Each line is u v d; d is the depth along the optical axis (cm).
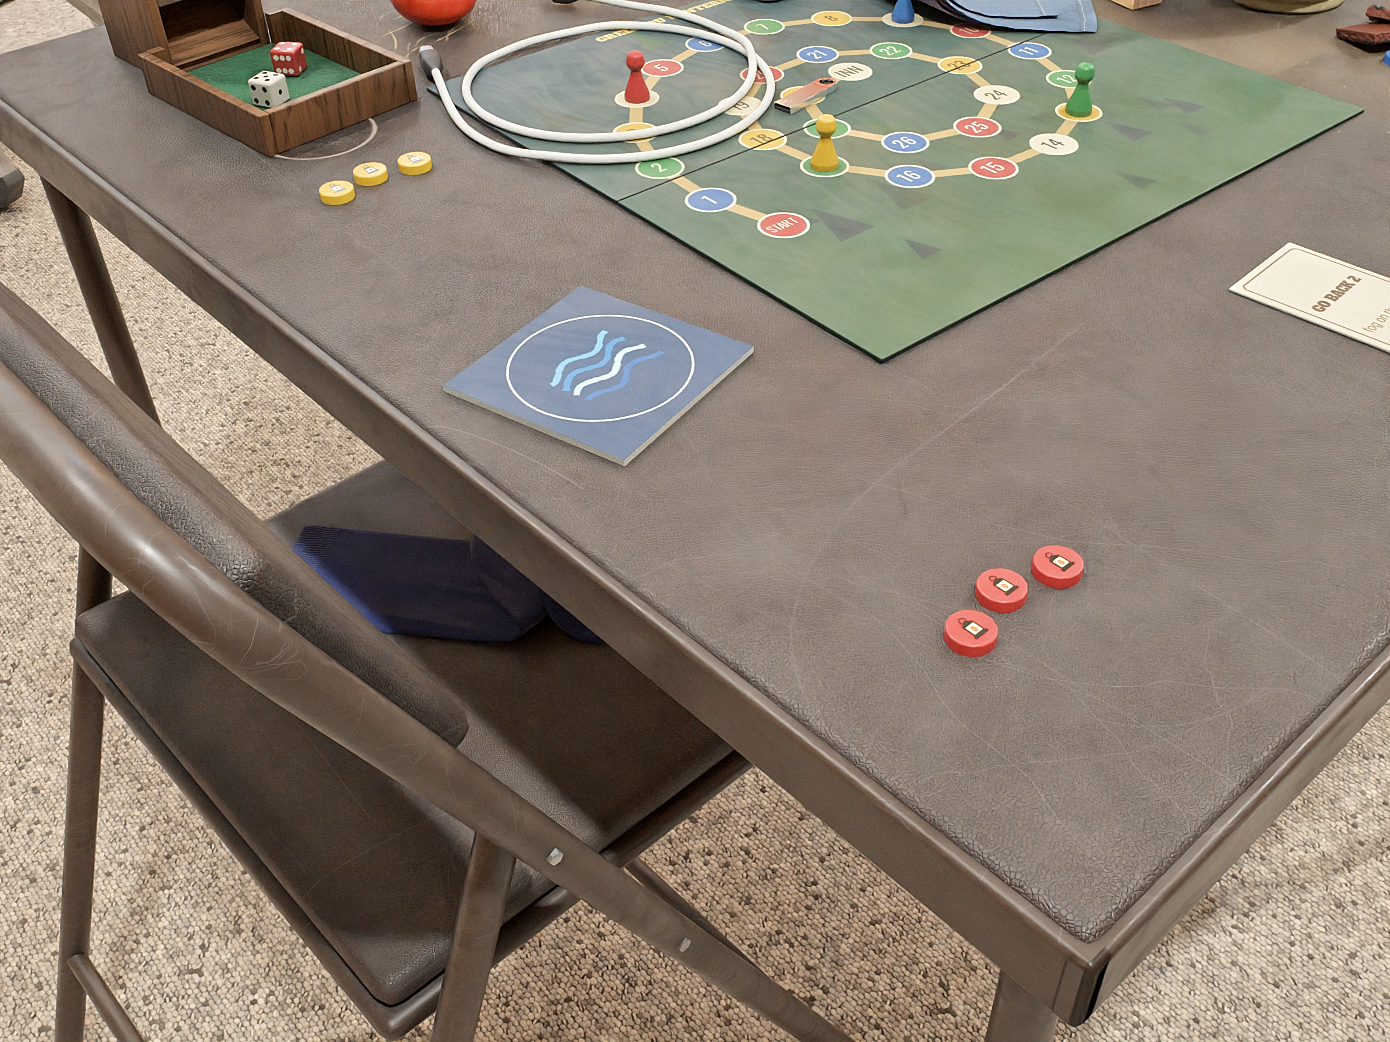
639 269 65.0
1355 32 82.8
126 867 124.8
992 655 45.5
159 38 80.8
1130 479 52.4
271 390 182.0
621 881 63.8
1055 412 55.7
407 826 71.8
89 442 47.2
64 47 87.5
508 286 64.1
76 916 98.7
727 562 49.2
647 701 78.1
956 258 64.7
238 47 85.1
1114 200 68.7
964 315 60.9
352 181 72.5
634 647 49.3
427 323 61.8
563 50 84.8
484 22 89.4
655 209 68.9
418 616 83.4
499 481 53.2
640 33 86.7
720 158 73.1
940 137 74.5
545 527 51.3
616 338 60.0
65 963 100.7
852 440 54.6
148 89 81.5
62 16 287.7
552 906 70.5
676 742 75.8
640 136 74.8
